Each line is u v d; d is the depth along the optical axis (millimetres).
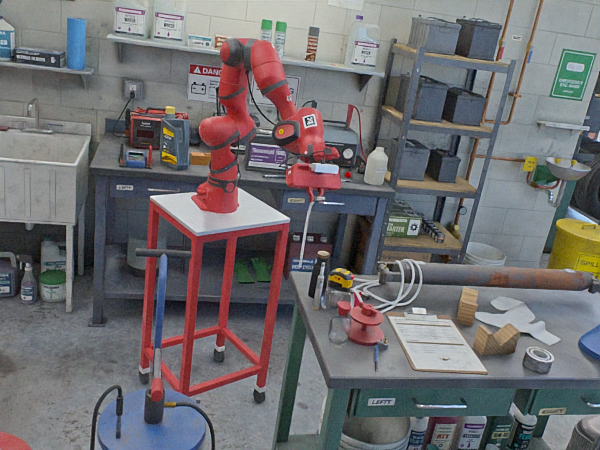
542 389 1780
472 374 1691
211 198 2447
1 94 3380
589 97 4101
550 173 4245
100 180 2955
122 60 3436
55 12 3278
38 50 3233
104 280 3303
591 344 1887
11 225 3666
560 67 3973
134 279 3365
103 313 3361
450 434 2358
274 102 2154
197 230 2259
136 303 3513
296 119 2023
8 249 3718
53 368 2851
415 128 3432
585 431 2443
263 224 2436
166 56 3474
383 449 1855
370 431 2153
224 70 2285
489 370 1723
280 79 2088
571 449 2498
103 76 3448
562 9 3829
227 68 2274
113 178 2960
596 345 1876
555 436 2932
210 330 2983
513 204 4304
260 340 3341
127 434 1795
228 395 2856
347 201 3252
